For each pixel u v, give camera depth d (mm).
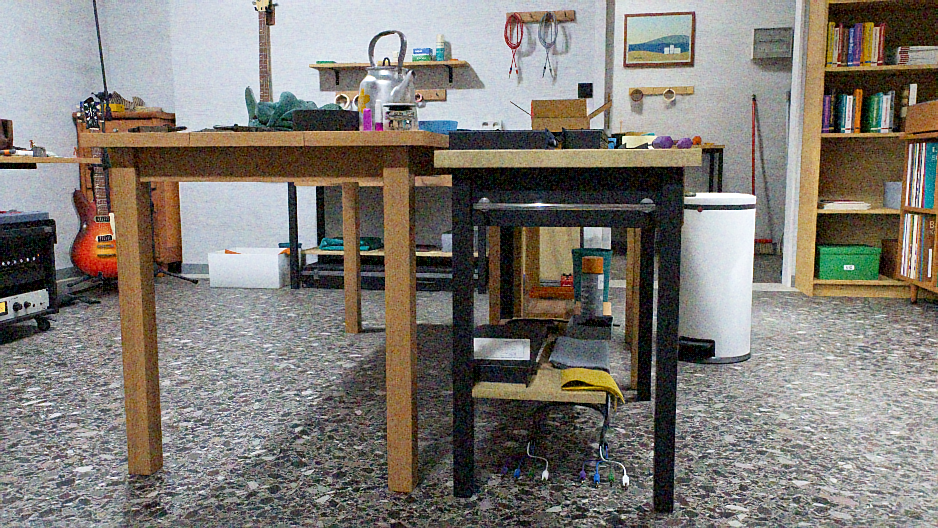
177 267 5530
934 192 3654
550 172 1590
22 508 1662
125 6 5372
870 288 4253
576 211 1591
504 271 2411
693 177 6573
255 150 1708
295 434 2101
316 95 4955
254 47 4985
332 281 4583
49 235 3405
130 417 1818
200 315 3782
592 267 2293
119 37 5406
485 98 4779
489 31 4727
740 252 2825
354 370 2754
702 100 6487
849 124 4208
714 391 2490
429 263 4727
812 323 3554
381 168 1665
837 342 3175
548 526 1562
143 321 1786
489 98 4775
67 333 3388
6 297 3206
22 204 4654
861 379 2630
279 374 2705
